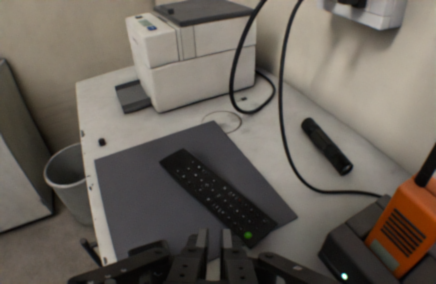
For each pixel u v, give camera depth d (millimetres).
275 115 508
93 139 483
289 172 394
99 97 606
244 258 139
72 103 1491
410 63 321
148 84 516
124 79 669
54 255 1130
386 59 355
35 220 1278
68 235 1219
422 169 184
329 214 332
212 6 517
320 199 352
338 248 243
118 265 123
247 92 579
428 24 276
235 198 337
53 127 1512
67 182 1290
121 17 1349
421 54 301
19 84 1282
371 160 400
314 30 470
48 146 1561
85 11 1246
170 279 106
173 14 483
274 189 367
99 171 412
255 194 363
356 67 413
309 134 438
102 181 395
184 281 105
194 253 144
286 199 357
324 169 394
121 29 1386
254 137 461
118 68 1506
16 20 1106
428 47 288
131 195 372
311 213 336
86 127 515
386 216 211
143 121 517
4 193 1059
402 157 380
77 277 105
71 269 1078
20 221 1179
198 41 474
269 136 461
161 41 444
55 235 1218
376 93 393
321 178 381
